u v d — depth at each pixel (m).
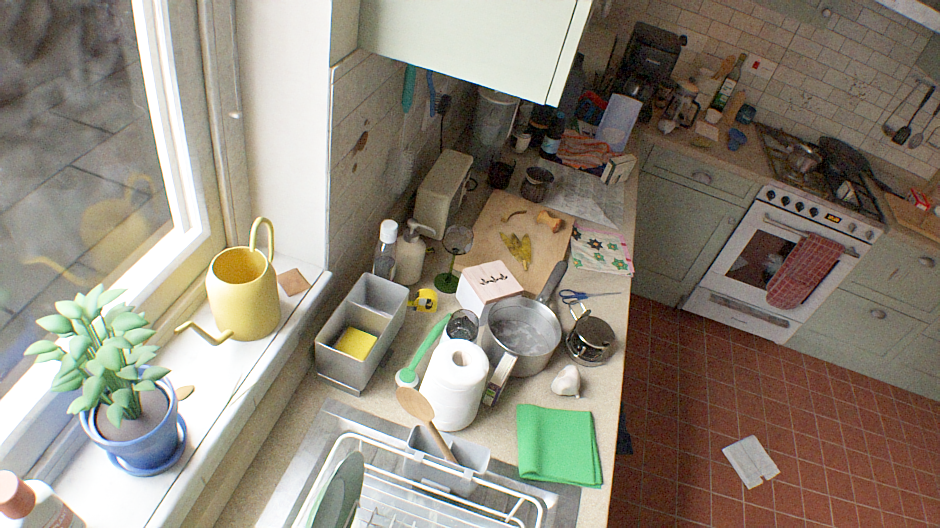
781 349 2.682
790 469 2.136
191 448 0.690
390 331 1.003
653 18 2.339
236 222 0.898
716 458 2.112
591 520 0.894
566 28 0.680
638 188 2.281
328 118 0.766
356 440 0.918
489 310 1.095
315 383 0.977
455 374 0.863
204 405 0.741
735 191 2.168
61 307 0.494
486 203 1.458
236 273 0.860
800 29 2.173
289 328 0.873
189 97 0.683
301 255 0.980
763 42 2.261
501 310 1.149
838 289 2.314
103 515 0.595
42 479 0.581
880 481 2.168
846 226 2.094
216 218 0.859
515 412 1.025
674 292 2.669
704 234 2.345
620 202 1.647
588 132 1.951
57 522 0.505
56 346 0.469
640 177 2.244
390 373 1.030
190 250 0.817
